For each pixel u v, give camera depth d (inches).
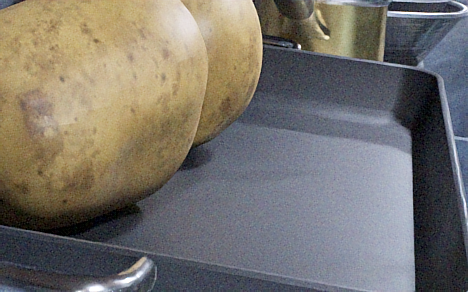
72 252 10.07
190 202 15.87
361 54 28.32
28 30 13.22
